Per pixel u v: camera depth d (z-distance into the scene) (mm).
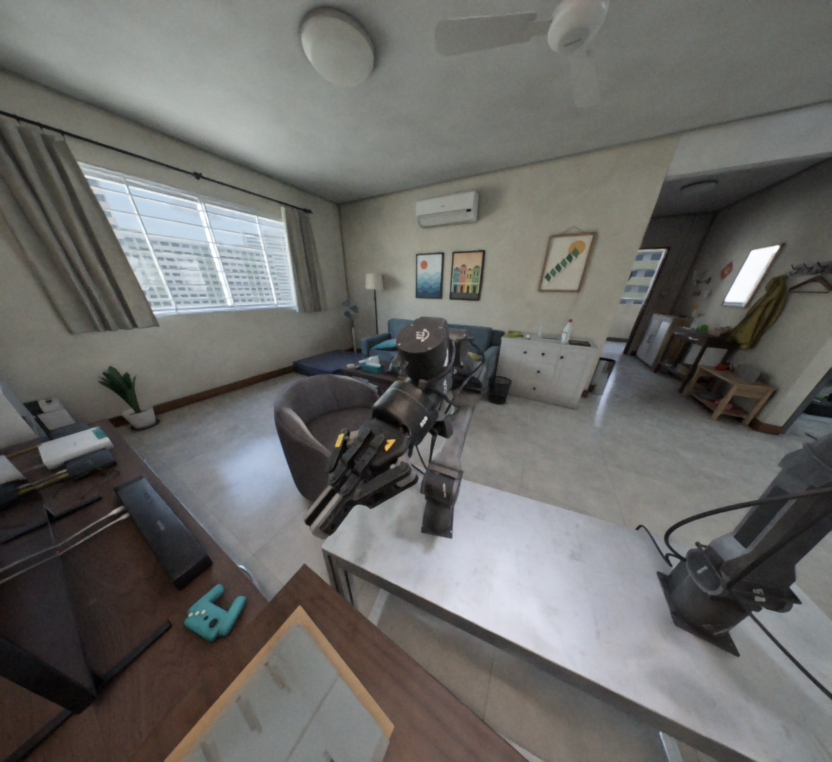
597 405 2761
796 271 2277
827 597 1049
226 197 2527
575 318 2722
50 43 1293
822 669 354
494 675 821
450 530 544
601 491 1580
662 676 345
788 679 345
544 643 375
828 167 2233
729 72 1390
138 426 2139
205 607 617
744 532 337
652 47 1256
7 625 372
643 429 2298
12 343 1668
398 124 1887
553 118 1790
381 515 580
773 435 2240
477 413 2536
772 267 2564
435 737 311
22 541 562
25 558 529
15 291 1638
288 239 3059
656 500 1520
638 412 2619
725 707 320
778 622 404
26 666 370
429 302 3573
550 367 2612
